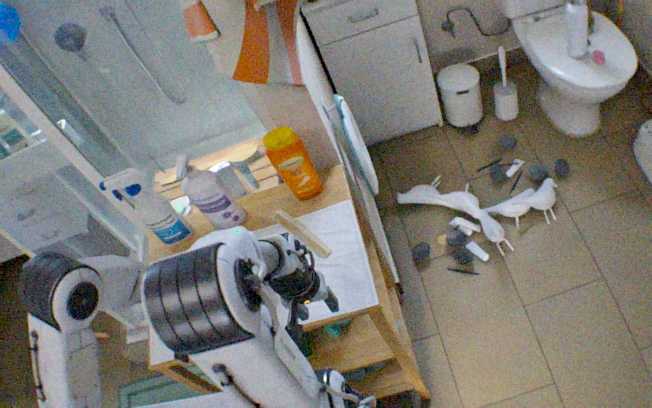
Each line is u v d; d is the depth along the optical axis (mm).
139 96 2249
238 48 894
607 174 1989
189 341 436
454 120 2306
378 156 2374
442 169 2233
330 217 1229
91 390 651
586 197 1959
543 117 2249
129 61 2101
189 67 2190
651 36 1980
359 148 1401
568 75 1773
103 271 655
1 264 2635
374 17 1860
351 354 1352
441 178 2207
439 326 1828
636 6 2000
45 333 599
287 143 1124
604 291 1721
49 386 618
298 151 1150
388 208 2191
